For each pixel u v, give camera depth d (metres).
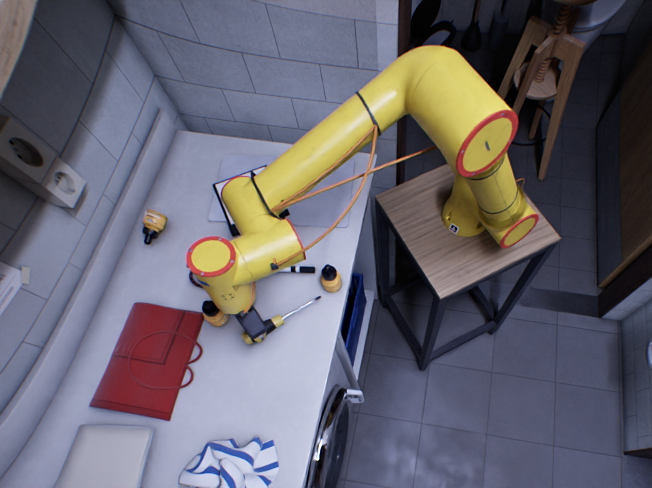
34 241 0.831
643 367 1.676
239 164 1.111
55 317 0.889
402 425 1.765
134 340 0.923
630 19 2.505
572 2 1.439
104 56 0.957
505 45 2.564
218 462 0.831
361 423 1.770
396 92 0.652
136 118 1.035
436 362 1.862
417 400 1.802
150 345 0.926
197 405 0.890
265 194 0.692
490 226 0.960
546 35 1.652
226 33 0.944
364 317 1.845
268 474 0.823
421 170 2.237
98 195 0.950
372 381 1.833
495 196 0.811
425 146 2.293
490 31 2.593
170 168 1.113
